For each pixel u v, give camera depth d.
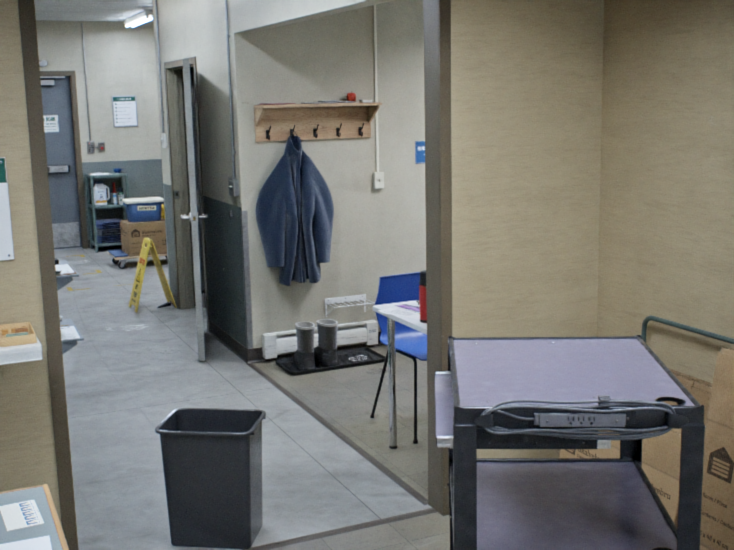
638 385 2.343
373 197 6.716
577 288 4.193
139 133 11.944
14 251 3.189
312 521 4.044
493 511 2.544
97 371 6.390
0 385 3.237
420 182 6.853
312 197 6.327
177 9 7.389
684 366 3.784
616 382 2.372
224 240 6.782
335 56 6.435
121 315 8.070
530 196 4.015
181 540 3.830
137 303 8.160
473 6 3.764
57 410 3.320
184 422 4.000
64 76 11.481
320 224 6.390
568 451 3.787
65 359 6.709
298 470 4.606
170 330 7.500
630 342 2.752
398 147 6.737
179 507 3.798
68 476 3.372
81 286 9.400
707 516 3.098
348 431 5.132
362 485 4.411
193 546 3.832
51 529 1.921
